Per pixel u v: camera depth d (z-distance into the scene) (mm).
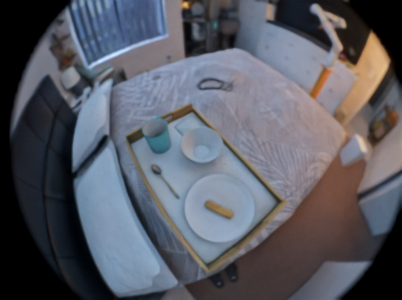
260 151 723
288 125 825
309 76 1462
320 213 1050
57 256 213
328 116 890
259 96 954
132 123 802
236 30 1966
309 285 606
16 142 196
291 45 1395
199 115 557
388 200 547
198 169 451
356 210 986
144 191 595
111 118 846
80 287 196
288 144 751
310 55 1267
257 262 870
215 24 1724
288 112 847
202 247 321
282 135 783
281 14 1322
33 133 353
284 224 1035
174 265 434
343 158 1317
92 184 492
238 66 1205
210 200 393
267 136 773
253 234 307
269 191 414
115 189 479
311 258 814
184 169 448
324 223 987
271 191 405
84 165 691
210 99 830
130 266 327
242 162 469
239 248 286
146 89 998
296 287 667
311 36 1197
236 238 339
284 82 1097
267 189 419
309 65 1368
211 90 909
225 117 794
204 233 332
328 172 1287
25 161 251
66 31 700
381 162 875
